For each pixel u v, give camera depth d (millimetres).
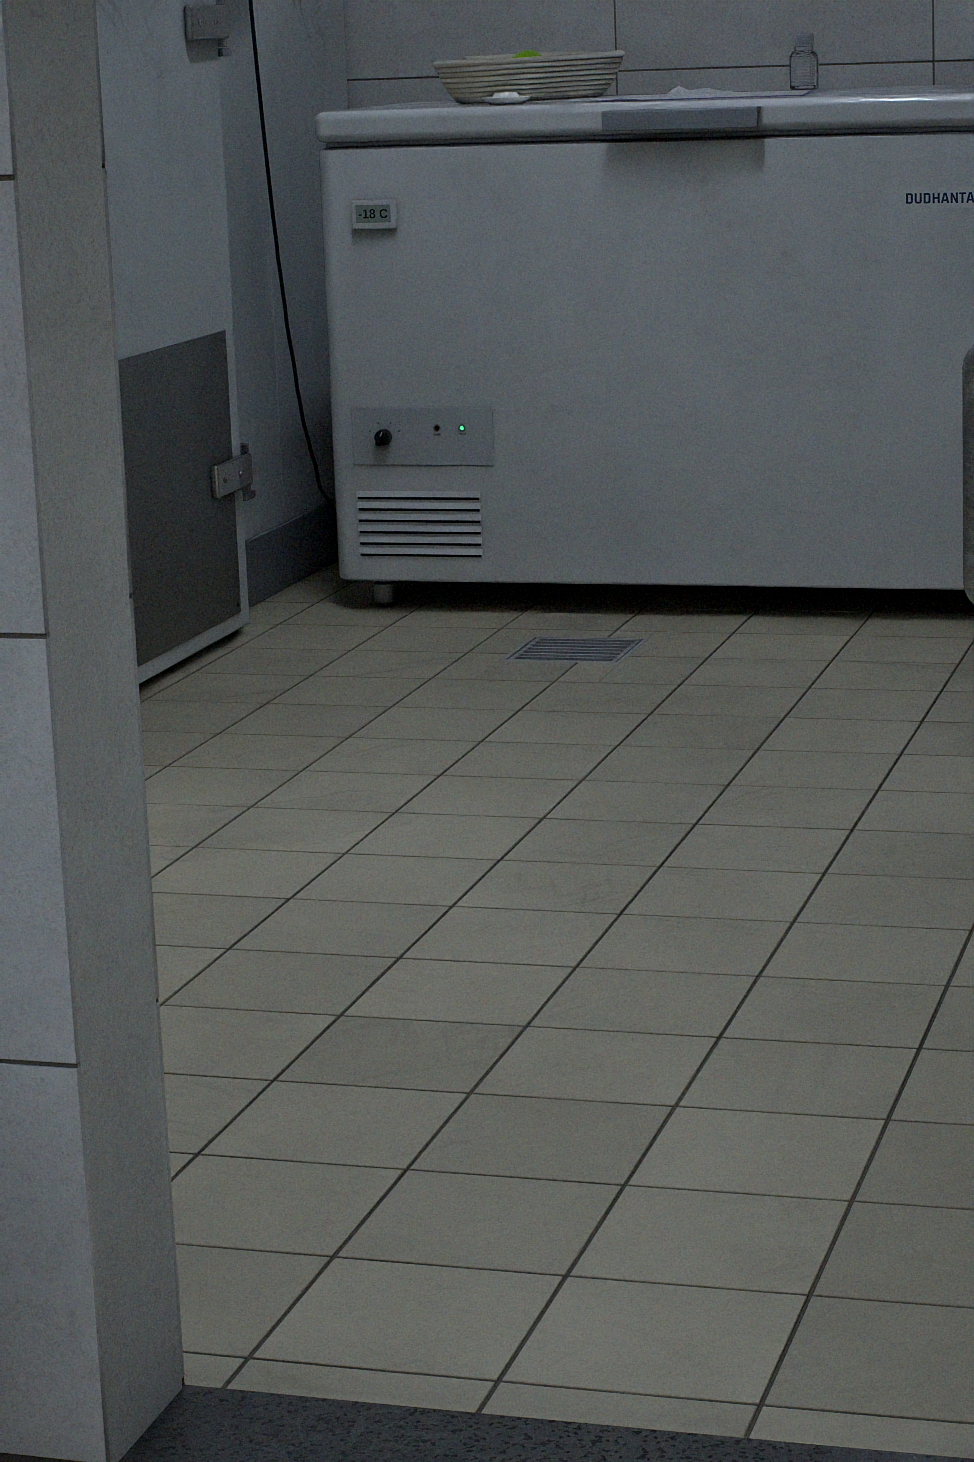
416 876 3609
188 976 3255
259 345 5379
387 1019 3088
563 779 4050
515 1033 3030
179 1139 2771
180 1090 2901
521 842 3743
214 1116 2828
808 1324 2325
